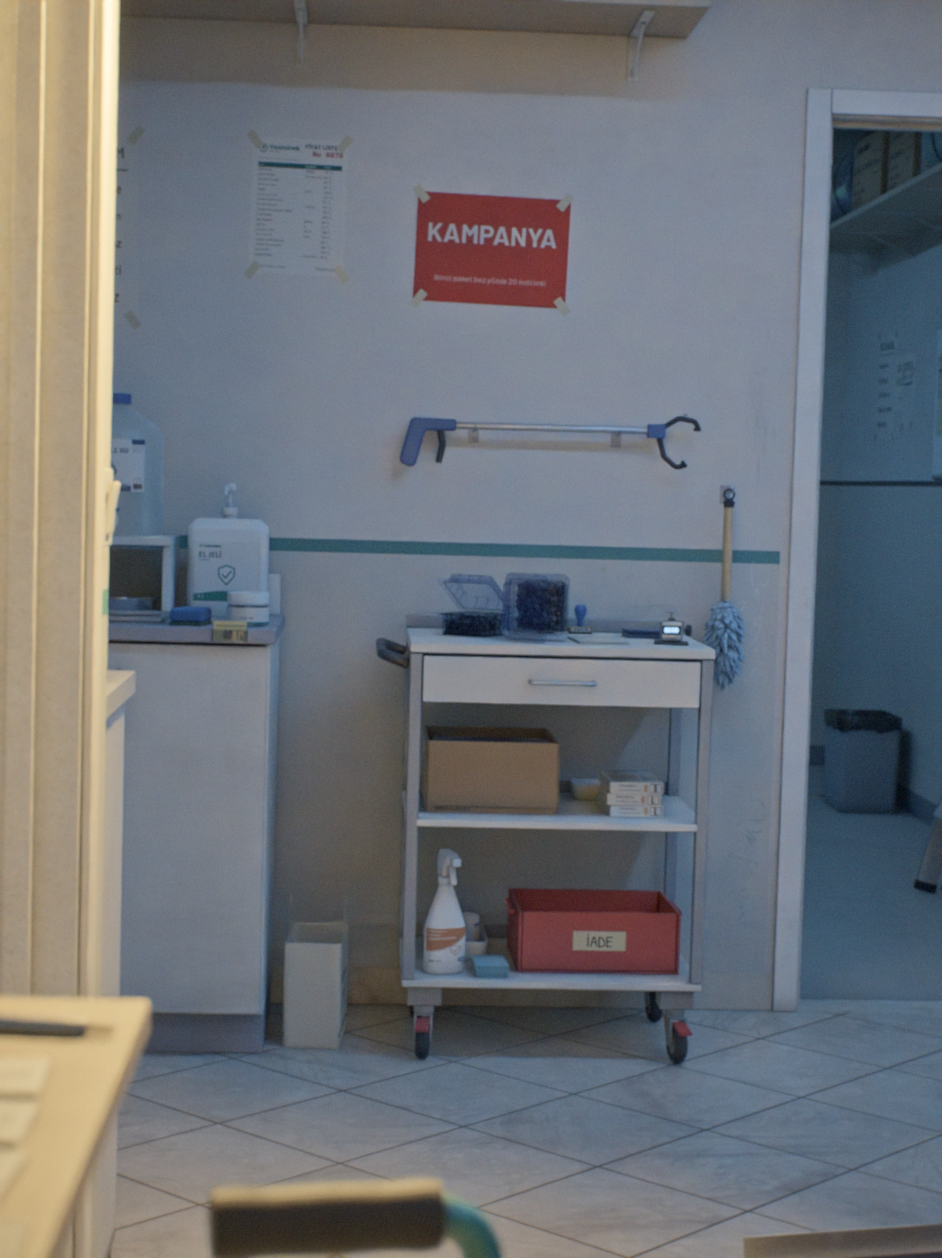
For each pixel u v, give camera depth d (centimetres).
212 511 483.1
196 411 481.5
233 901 438.8
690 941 447.0
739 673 491.2
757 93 482.8
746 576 489.9
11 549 224.6
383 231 480.8
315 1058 444.7
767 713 492.2
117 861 302.7
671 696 441.4
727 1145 393.4
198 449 482.0
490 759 449.1
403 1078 431.6
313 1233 107.7
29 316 223.1
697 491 488.1
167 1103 409.8
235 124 477.7
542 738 463.3
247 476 483.0
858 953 561.7
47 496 225.6
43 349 224.6
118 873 304.4
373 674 487.2
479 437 484.9
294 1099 414.8
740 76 482.4
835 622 948.8
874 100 482.9
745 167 483.8
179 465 482.1
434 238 481.3
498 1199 360.4
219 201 478.6
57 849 228.1
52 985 229.0
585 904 477.0
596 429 481.6
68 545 226.0
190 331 480.2
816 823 781.6
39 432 225.1
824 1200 364.3
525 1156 383.6
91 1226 248.1
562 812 455.1
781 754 493.0
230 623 433.4
